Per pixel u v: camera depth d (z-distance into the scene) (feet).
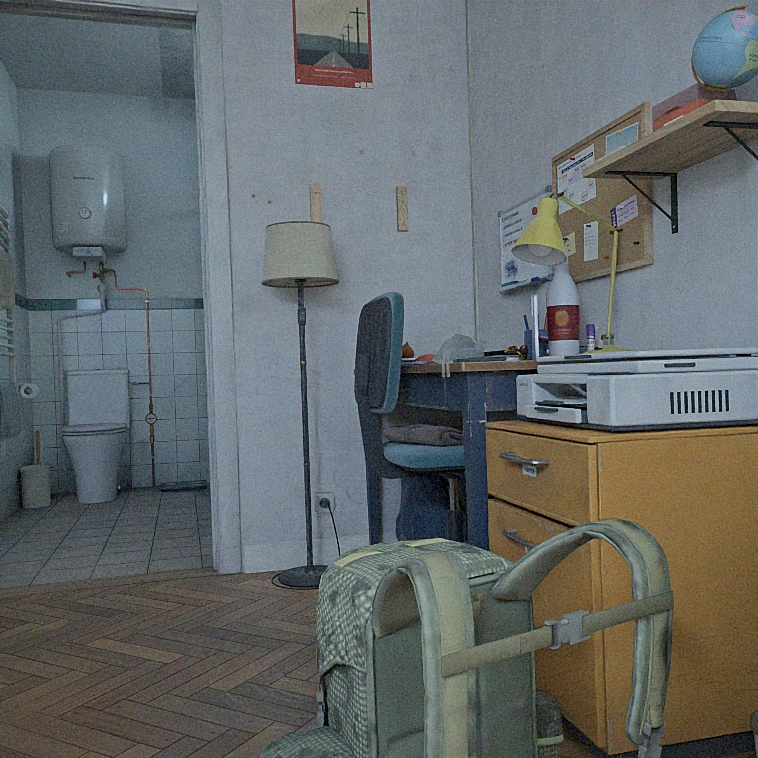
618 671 4.270
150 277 16.611
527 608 3.287
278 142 9.147
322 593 3.255
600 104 6.823
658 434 4.331
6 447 13.569
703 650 4.413
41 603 8.124
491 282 9.320
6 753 4.871
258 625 7.134
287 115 9.173
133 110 16.504
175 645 6.686
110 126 16.385
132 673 6.090
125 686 5.839
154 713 5.350
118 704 5.522
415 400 7.173
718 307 5.426
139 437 16.546
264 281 8.414
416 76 9.594
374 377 7.083
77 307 16.206
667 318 5.991
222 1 8.968
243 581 8.682
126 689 5.782
